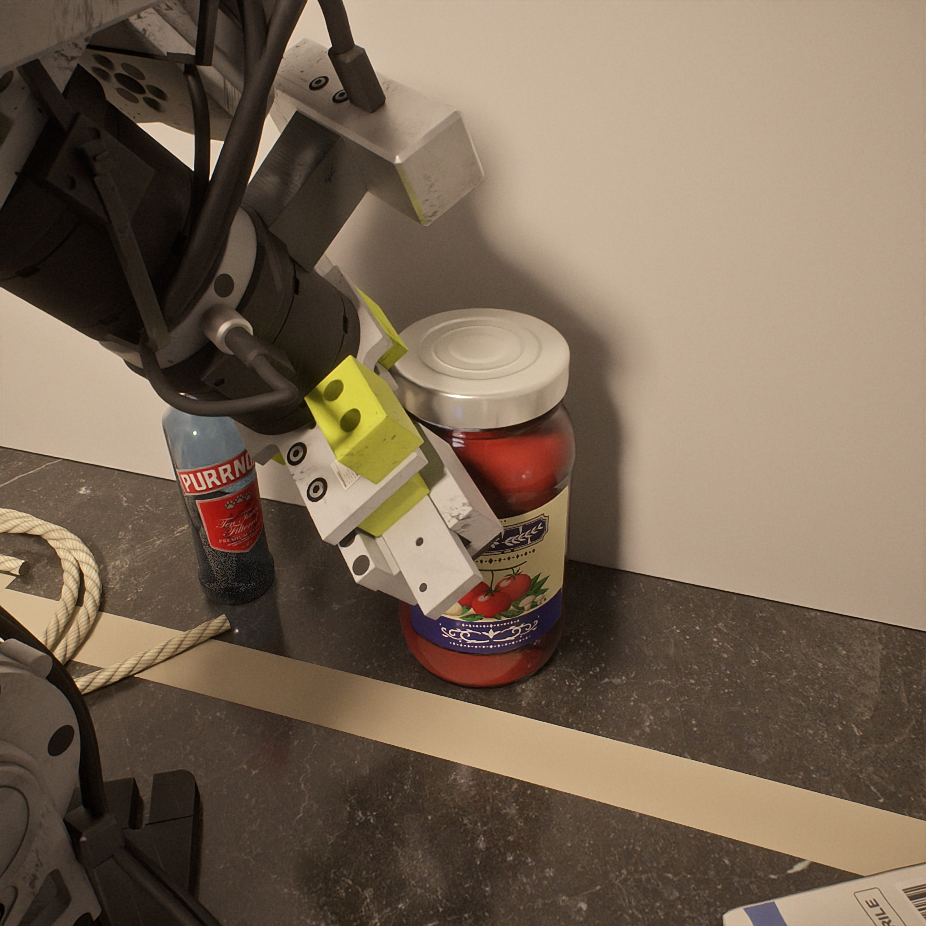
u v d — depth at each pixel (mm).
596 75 380
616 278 426
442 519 296
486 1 378
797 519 468
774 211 388
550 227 423
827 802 405
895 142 360
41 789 252
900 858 385
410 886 379
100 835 274
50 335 561
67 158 219
